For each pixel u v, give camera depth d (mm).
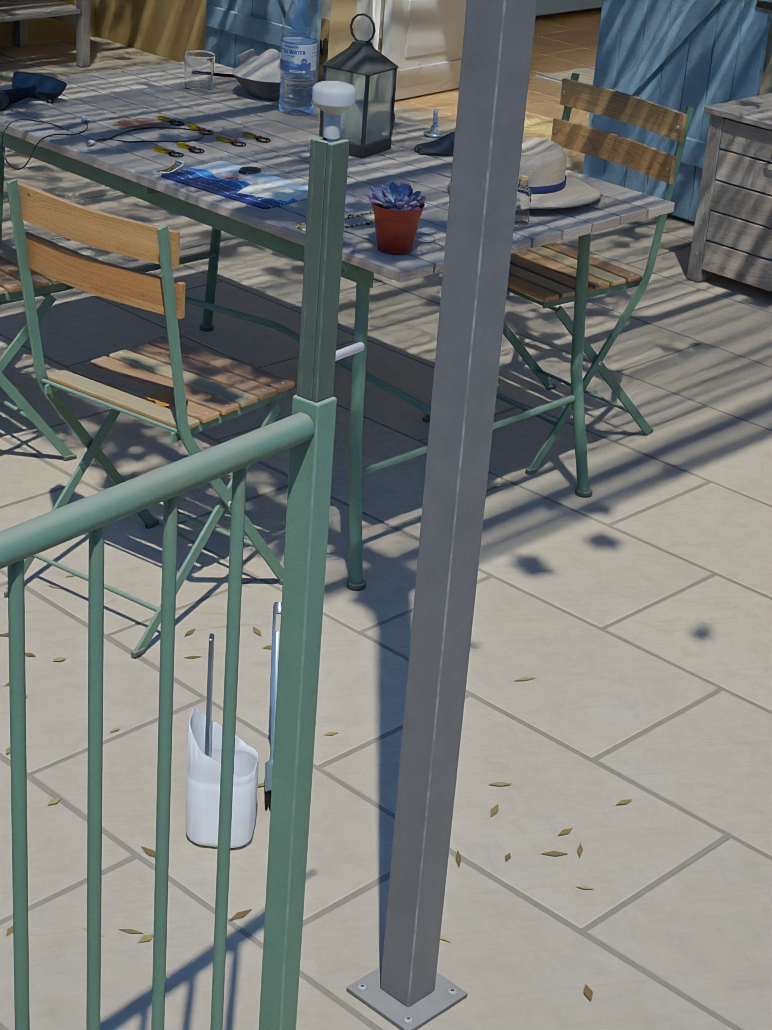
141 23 8575
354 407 3877
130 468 4471
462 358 2362
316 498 1980
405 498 4430
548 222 3964
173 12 8401
